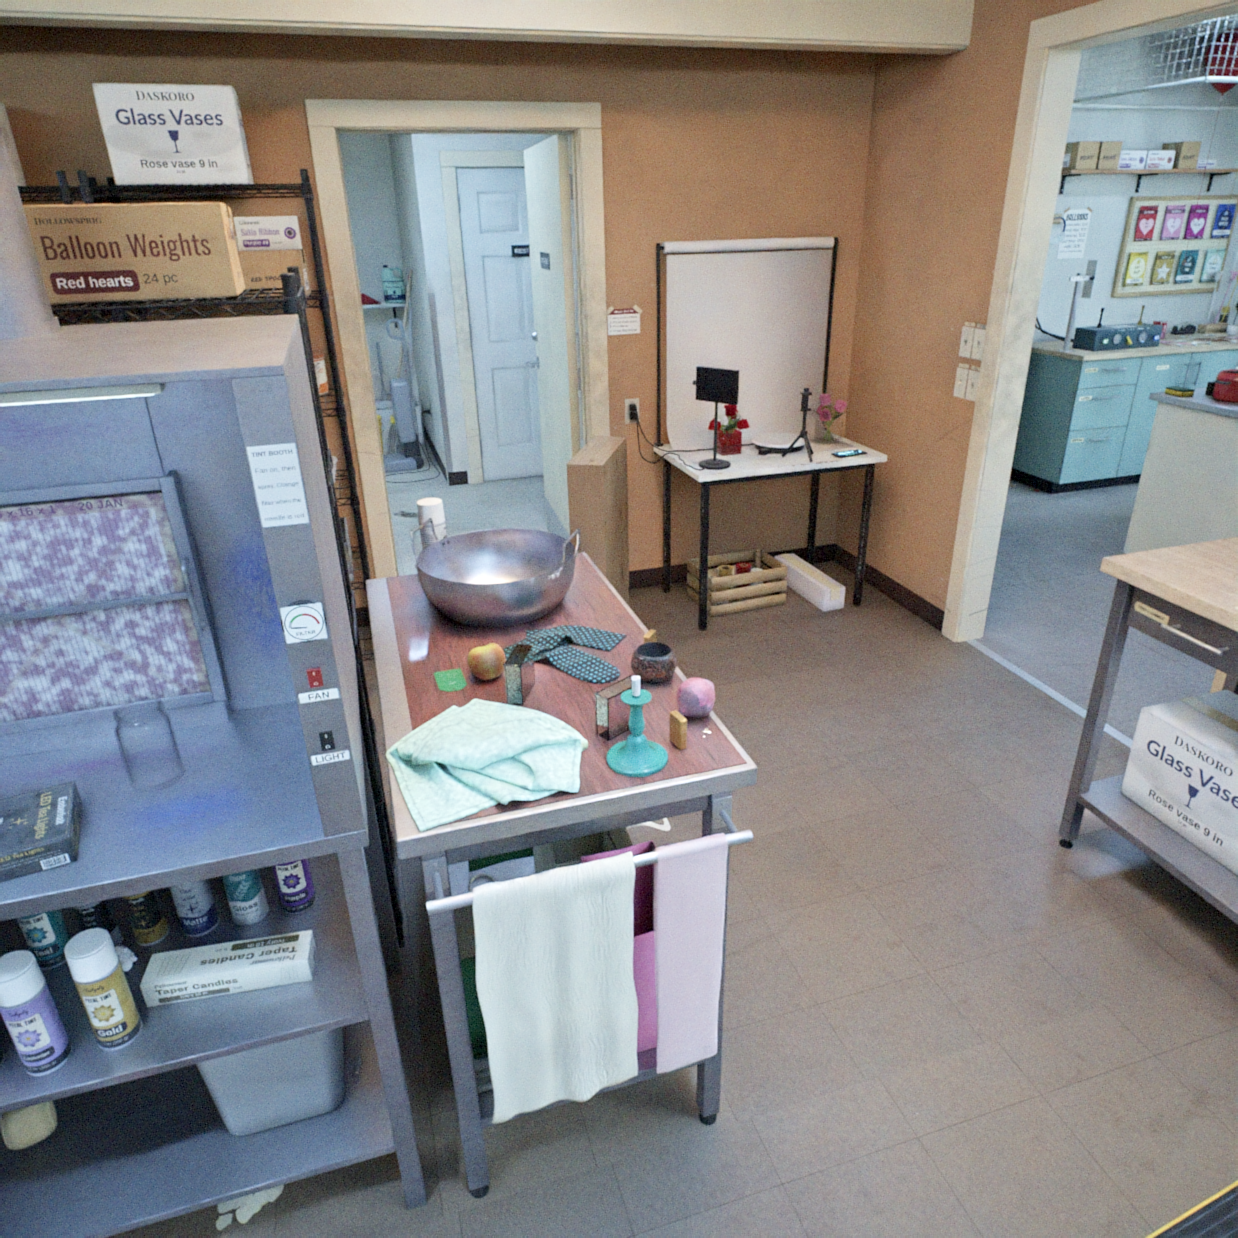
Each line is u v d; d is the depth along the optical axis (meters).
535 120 3.469
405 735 1.534
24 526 1.372
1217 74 5.235
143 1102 1.692
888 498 4.171
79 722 1.499
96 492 1.366
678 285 3.822
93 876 1.216
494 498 5.955
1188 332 6.077
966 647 3.775
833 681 3.526
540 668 1.749
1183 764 2.272
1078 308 5.911
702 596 3.907
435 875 1.342
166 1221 1.662
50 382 0.954
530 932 1.338
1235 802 2.146
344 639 1.510
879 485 4.228
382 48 3.239
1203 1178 1.694
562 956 1.375
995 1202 1.662
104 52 3.007
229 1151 1.598
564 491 4.545
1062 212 5.591
